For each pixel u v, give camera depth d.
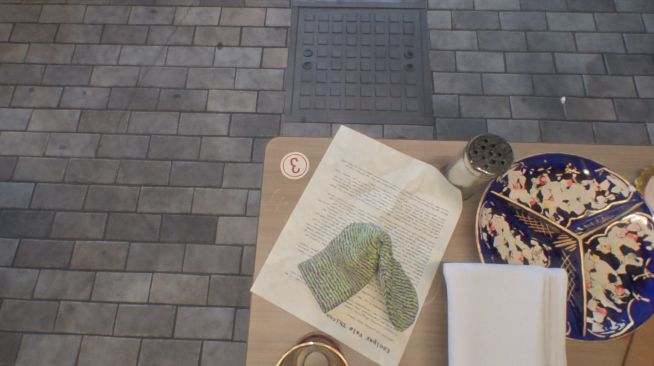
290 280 0.467
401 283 0.455
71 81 1.438
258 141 1.345
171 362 1.125
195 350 1.134
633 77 1.401
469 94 1.392
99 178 1.311
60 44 1.492
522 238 0.464
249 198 1.280
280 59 1.452
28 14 1.542
